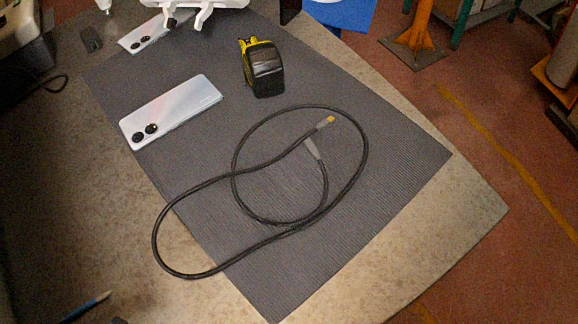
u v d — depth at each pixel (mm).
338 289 430
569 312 1104
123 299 418
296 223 469
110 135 561
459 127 1636
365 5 1057
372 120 566
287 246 459
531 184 1457
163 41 682
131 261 447
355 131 555
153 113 568
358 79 618
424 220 477
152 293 425
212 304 420
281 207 488
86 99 608
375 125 561
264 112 576
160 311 412
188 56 653
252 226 474
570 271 1207
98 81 628
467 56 1925
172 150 539
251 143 544
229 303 421
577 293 1144
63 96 616
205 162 527
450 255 448
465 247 452
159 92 605
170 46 672
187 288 430
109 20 747
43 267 433
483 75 1842
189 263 449
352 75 624
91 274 434
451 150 538
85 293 418
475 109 1700
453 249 452
